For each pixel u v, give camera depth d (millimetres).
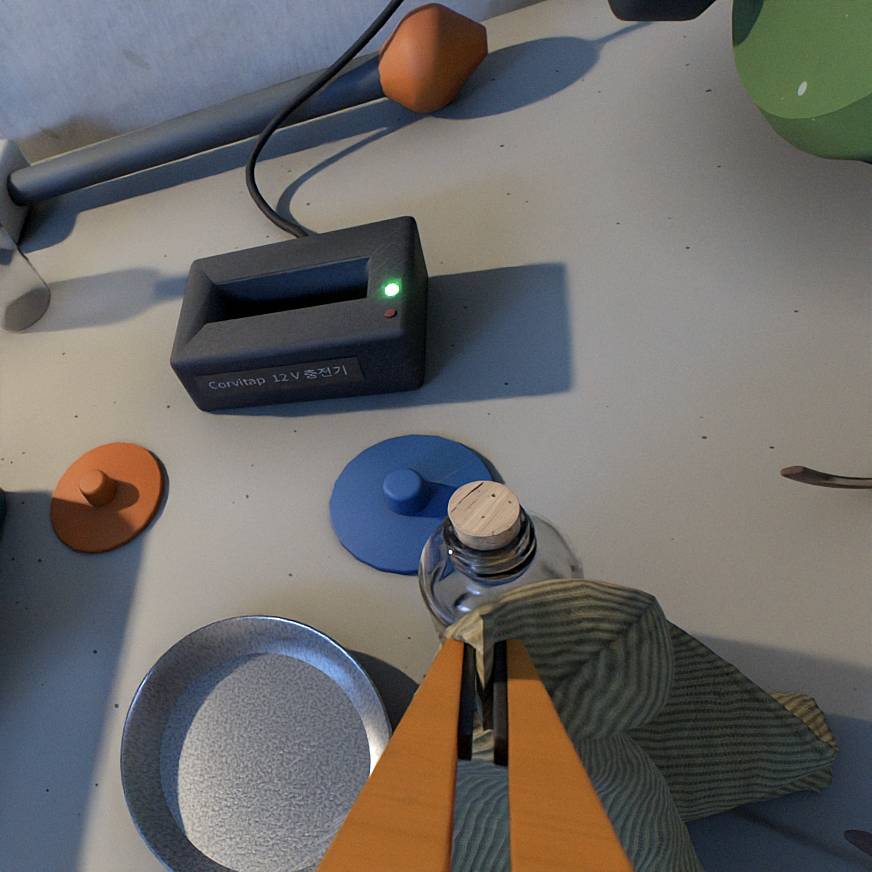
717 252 292
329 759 267
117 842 290
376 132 411
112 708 318
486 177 362
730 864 208
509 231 341
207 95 515
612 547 259
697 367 275
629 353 289
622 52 360
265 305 359
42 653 349
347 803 258
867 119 230
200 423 371
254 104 419
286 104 411
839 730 211
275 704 285
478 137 376
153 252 451
